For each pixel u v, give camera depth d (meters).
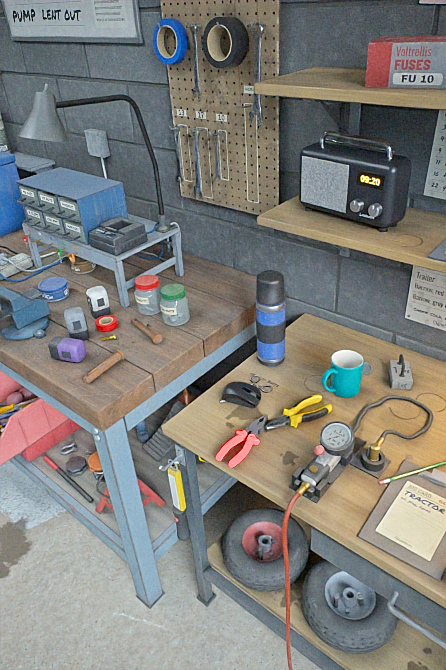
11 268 1.810
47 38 1.857
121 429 1.299
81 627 1.662
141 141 1.808
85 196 1.532
